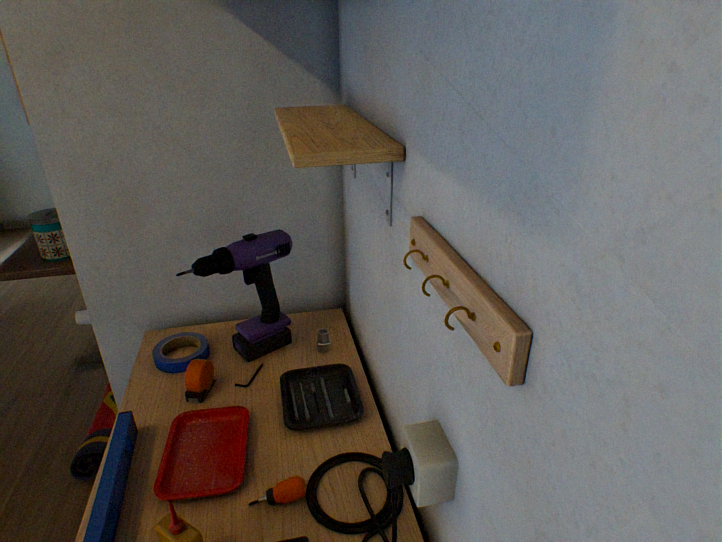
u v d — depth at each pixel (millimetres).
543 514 360
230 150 1006
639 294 243
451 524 575
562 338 313
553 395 330
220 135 989
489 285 409
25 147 3790
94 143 946
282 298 1186
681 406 225
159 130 961
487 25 367
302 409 874
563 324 310
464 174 436
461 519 539
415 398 674
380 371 890
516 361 354
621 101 242
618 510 276
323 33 946
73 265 1131
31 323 2752
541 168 316
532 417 361
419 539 653
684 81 206
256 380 954
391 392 818
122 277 1077
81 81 896
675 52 208
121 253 1053
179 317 1150
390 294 754
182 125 966
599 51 253
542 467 354
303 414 862
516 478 397
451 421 538
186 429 832
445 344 531
